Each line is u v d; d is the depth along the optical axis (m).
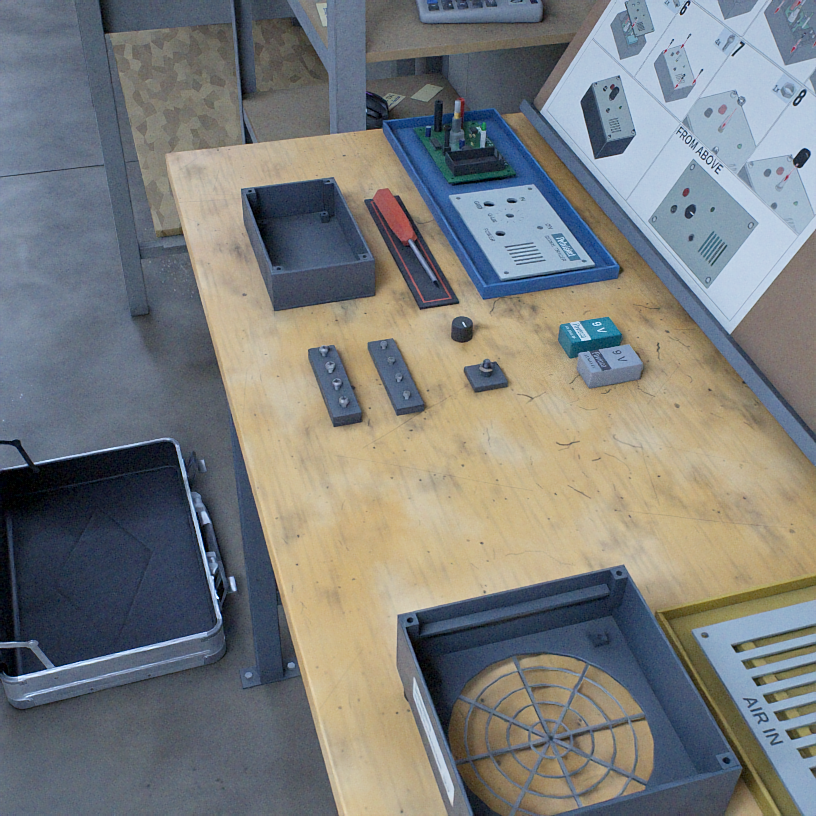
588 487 0.799
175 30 3.133
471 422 0.850
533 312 0.962
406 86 2.095
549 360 0.911
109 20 2.030
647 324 0.952
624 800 0.540
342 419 0.840
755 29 0.969
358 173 1.142
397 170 1.149
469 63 1.994
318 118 1.985
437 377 0.891
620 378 0.886
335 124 1.275
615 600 0.660
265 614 1.580
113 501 1.958
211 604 1.783
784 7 0.946
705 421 0.857
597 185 1.083
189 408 2.167
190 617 1.767
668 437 0.842
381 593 0.720
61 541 1.884
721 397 0.879
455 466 0.812
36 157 2.922
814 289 0.850
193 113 2.740
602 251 1.019
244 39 1.995
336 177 1.135
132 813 1.519
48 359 2.274
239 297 0.969
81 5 1.956
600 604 0.672
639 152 1.059
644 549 0.754
